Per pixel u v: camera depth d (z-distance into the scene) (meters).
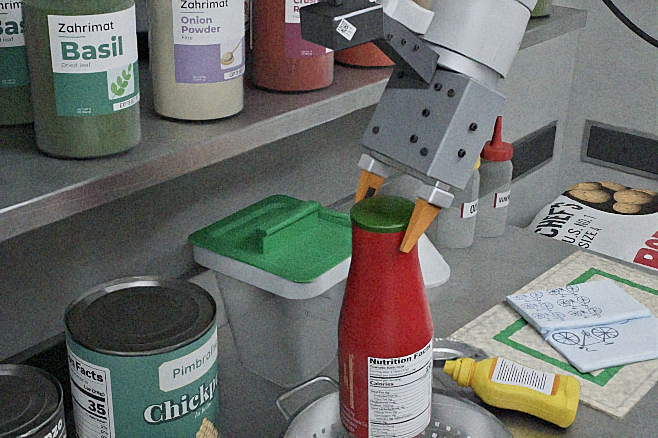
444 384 1.162
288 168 1.326
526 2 0.667
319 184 1.399
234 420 1.082
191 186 1.175
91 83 0.715
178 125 0.827
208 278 1.219
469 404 0.958
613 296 1.347
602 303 1.329
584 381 1.170
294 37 0.902
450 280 1.420
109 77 0.720
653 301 1.368
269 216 1.178
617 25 1.958
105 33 0.705
